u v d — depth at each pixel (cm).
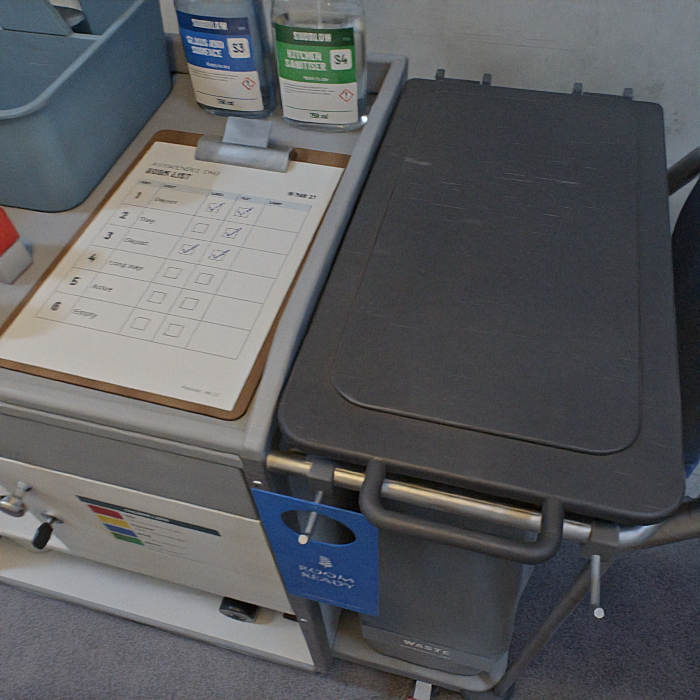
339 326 47.0
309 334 46.7
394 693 115.9
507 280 48.6
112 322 52.4
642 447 40.0
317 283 49.3
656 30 69.7
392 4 74.8
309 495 63.7
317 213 59.9
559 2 70.0
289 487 52.5
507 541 36.7
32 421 50.1
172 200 61.9
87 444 50.7
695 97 74.1
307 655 101.4
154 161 65.9
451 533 37.1
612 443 39.7
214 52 64.8
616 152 57.9
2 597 129.2
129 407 45.6
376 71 70.5
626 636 120.4
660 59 71.9
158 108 73.0
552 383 42.6
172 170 64.8
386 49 79.2
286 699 115.9
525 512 41.6
